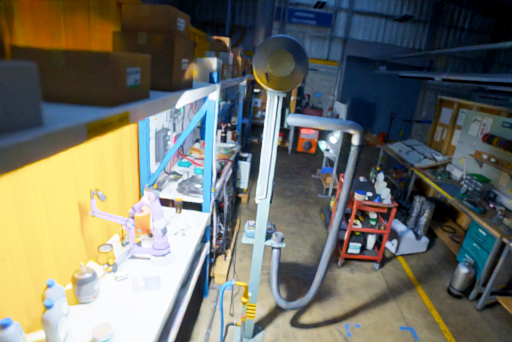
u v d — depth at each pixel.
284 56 1.454
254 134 9.776
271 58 1.460
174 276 1.689
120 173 2.269
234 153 3.954
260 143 7.979
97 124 0.689
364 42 9.922
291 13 10.008
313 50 10.547
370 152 9.247
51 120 0.597
